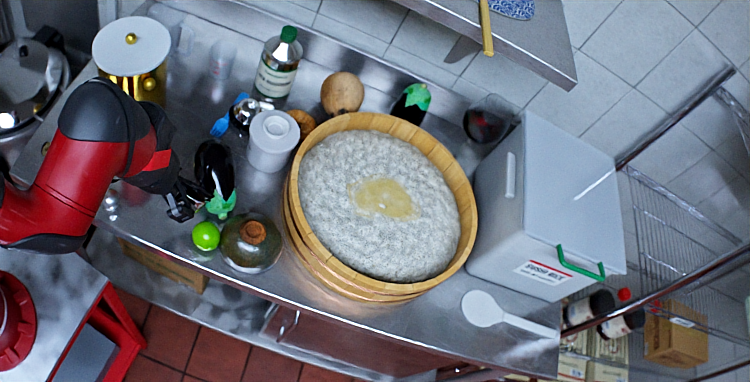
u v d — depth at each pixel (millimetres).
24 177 738
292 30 942
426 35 1084
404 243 946
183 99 987
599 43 974
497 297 1037
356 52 1143
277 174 985
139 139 459
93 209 415
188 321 1528
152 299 1301
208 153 837
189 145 936
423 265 937
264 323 1250
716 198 1277
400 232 951
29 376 592
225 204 848
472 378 1234
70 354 1086
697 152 1148
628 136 1181
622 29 923
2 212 313
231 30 1150
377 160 1033
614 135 1193
